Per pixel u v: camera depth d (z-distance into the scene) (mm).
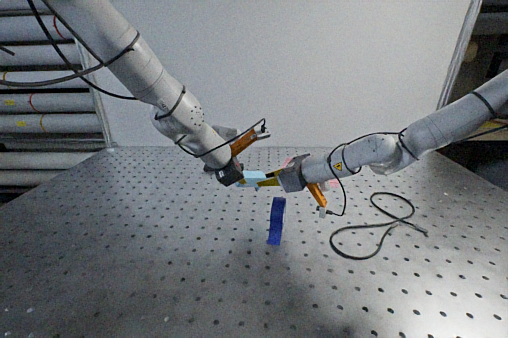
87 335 474
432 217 784
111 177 1111
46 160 1938
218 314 506
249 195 937
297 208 849
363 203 867
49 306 532
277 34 1173
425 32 1120
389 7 1090
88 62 1295
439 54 1154
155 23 1196
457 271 590
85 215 842
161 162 1258
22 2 1470
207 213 835
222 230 751
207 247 685
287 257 644
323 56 1199
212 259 644
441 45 1138
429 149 484
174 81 417
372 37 1146
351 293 543
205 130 522
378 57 1181
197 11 1159
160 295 550
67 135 2176
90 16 313
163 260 645
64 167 1958
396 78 1215
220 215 823
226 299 537
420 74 1199
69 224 798
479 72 1755
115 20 327
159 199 926
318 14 1124
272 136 1404
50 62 1624
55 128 1808
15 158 1957
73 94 1721
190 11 1161
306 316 497
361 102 1280
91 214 850
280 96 1301
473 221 761
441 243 677
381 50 1167
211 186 1010
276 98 1307
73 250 688
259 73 1258
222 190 977
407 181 1007
